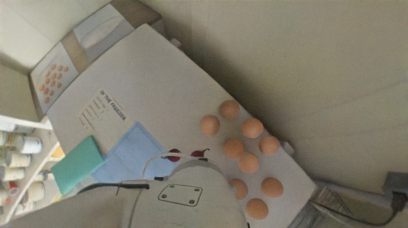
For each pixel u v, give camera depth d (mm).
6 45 231
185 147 291
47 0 263
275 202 267
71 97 310
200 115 308
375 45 93
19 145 336
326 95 203
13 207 342
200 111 310
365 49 106
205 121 253
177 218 65
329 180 357
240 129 303
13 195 335
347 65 140
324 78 186
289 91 277
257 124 250
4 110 205
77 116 298
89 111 302
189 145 292
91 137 278
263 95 368
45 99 331
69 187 240
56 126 290
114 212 59
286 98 300
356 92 150
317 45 160
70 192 953
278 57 237
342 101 181
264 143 256
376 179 184
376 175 181
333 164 297
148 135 294
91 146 270
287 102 307
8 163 303
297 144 392
